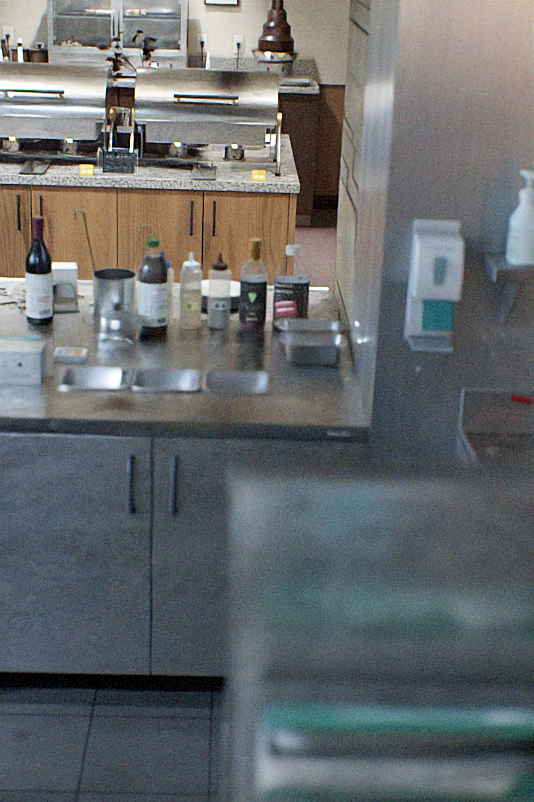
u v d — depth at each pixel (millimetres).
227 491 3023
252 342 3523
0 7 8463
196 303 3593
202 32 8539
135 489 3018
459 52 2679
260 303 3588
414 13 2650
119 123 6086
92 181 5368
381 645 1184
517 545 1150
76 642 3160
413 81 2698
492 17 2655
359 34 3473
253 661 1188
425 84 2701
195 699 3319
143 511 3038
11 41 8534
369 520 1139
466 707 1203
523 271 2691
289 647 1183
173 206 5420
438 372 2927
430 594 1166
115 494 3022
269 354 3432
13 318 3650
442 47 2675
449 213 2798
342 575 1158
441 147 2748
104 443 2976
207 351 3437
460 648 1186
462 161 2759
